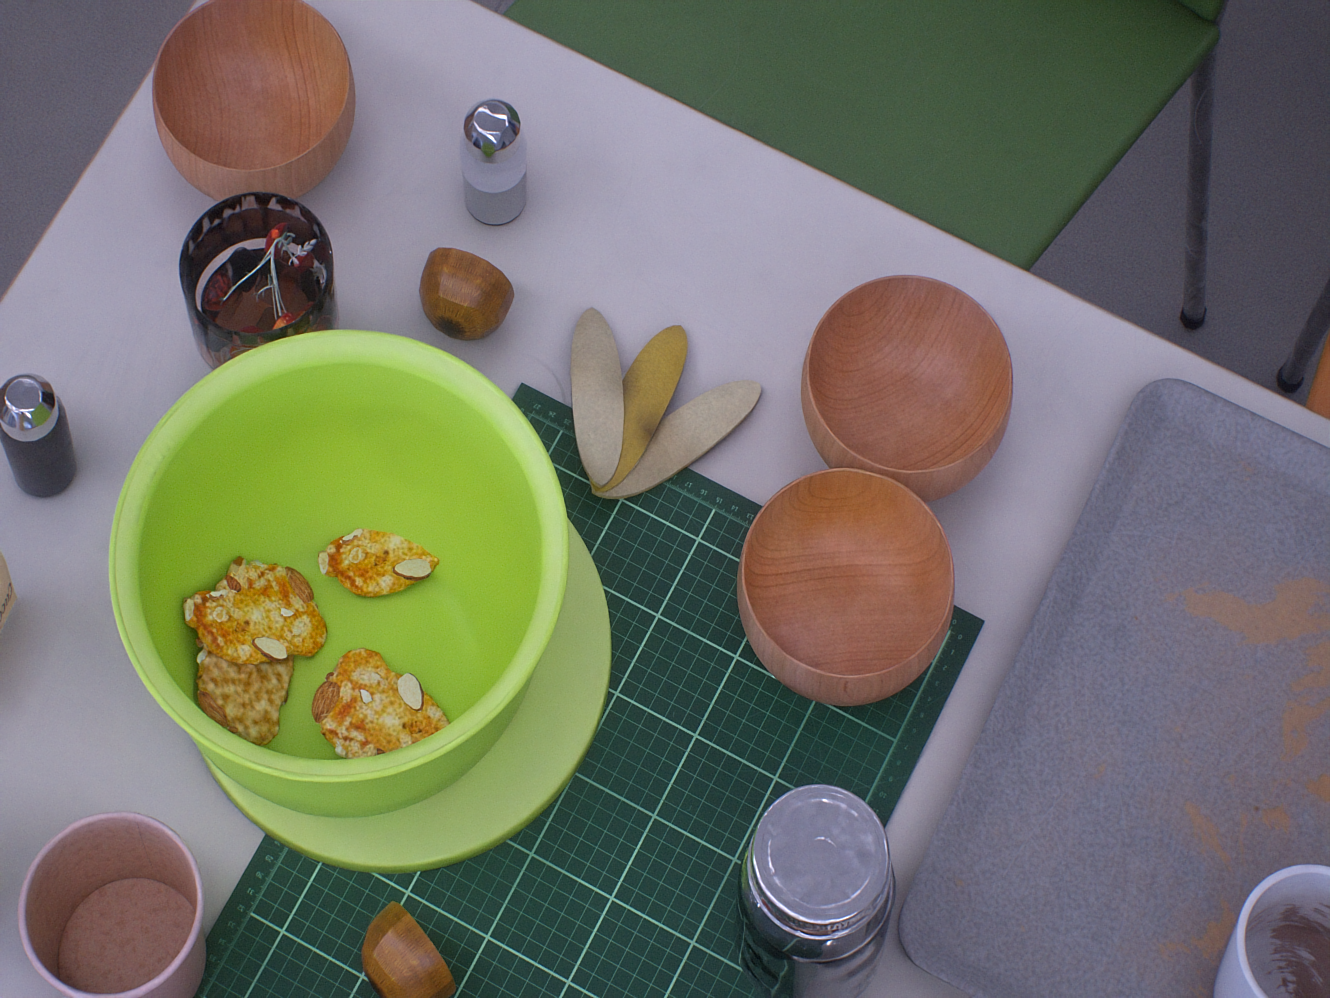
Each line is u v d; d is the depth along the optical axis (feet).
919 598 6.039
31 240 9.299
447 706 5.986
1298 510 6.189
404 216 6.484
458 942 5.853
